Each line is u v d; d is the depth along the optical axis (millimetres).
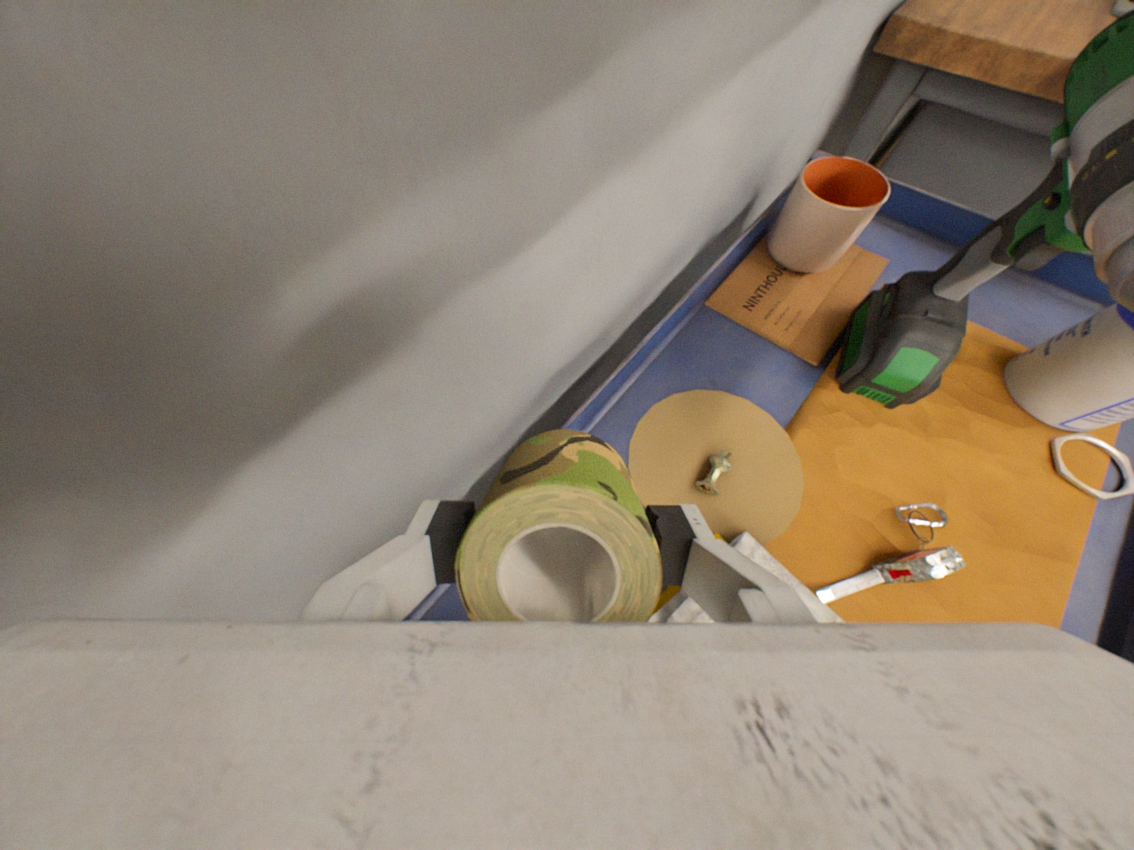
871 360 310
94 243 86
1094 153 177
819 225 350
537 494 84
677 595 264
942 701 54
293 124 100
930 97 493
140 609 152
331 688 53
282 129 99
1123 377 269
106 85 75
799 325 375
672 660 58
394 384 188
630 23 167
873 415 334
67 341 92
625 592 89
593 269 276
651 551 86
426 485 276
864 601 272
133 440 115
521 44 135
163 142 85
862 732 50
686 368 364
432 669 55
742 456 321
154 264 96
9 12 63
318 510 201
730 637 63
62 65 70
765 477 313
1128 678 58
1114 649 253
